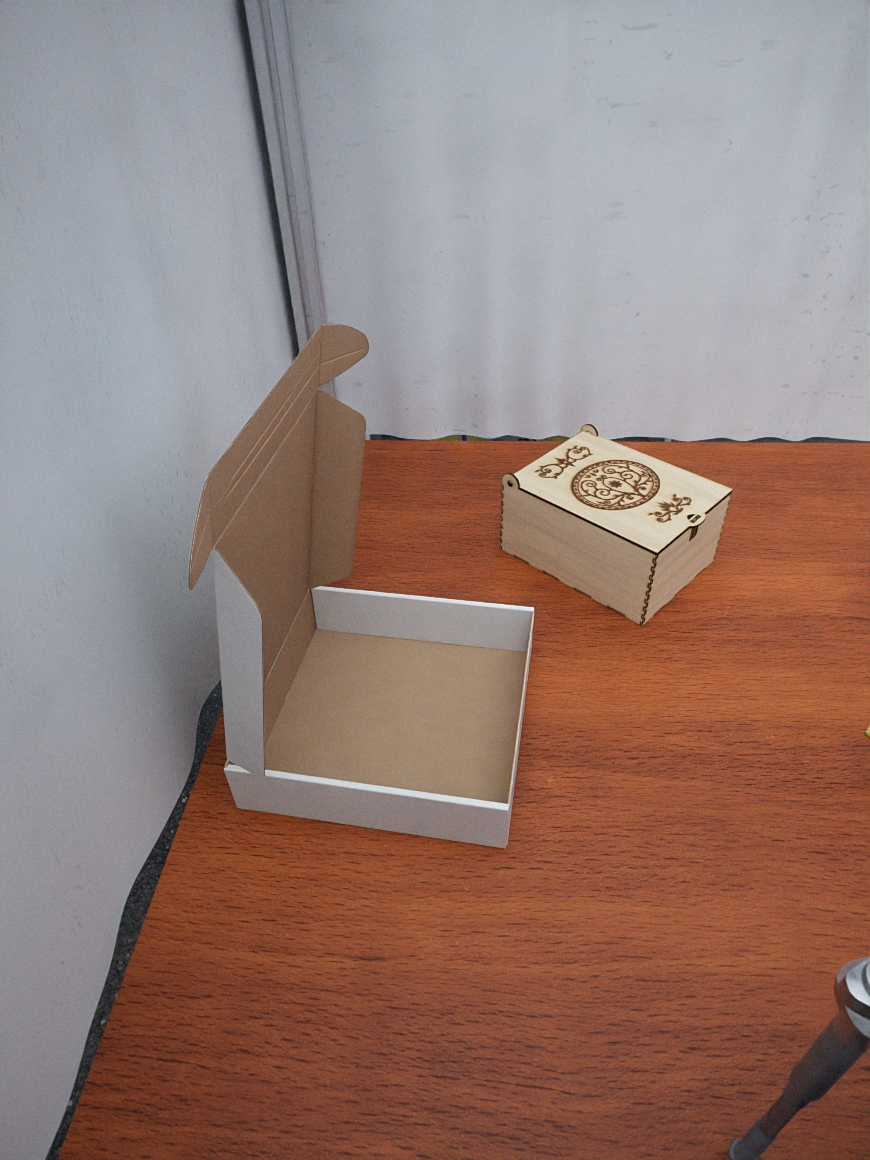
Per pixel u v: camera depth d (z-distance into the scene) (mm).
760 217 981
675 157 946
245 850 676
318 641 873
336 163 978
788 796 700
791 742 746
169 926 626
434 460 1170
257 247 935
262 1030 563
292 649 814
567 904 629
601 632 871
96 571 559
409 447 1202
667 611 895
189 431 720
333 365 683
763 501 1059
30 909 491
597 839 673
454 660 843
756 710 778
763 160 937
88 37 530
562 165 958
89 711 566
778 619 878
